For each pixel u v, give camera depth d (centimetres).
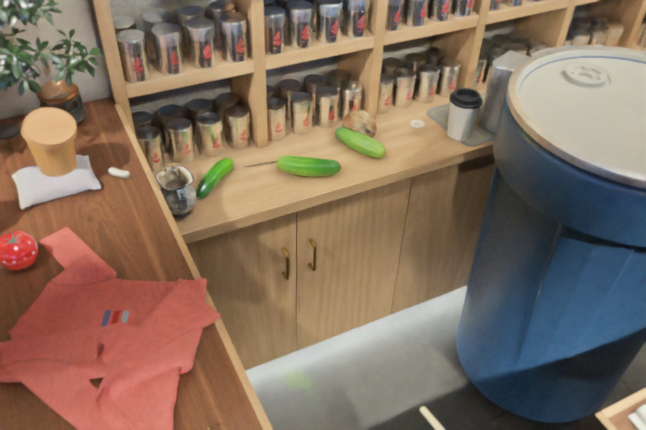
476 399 200.7
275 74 189.2
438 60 200.0
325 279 188.6
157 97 175.6
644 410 90.0
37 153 118.8
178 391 91.5
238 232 159.9
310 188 164.2
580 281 150.8
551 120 144.9
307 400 198.5
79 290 104.8
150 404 89.1
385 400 199.4
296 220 167.7
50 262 109.9
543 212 144.4
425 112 193.8
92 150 134.8
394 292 210.3
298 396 199.4
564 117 146.1
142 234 115.9
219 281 168.0
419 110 194.6
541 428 193.8
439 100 199.4
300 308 191.9
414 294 216.7
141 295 104.6
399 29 174.3
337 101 181.3
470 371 201.5
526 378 181.7
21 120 142.5
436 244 203.9
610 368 176.0
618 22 224.1
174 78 151.8
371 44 172.2
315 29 171.1
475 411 197.4
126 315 101.3
